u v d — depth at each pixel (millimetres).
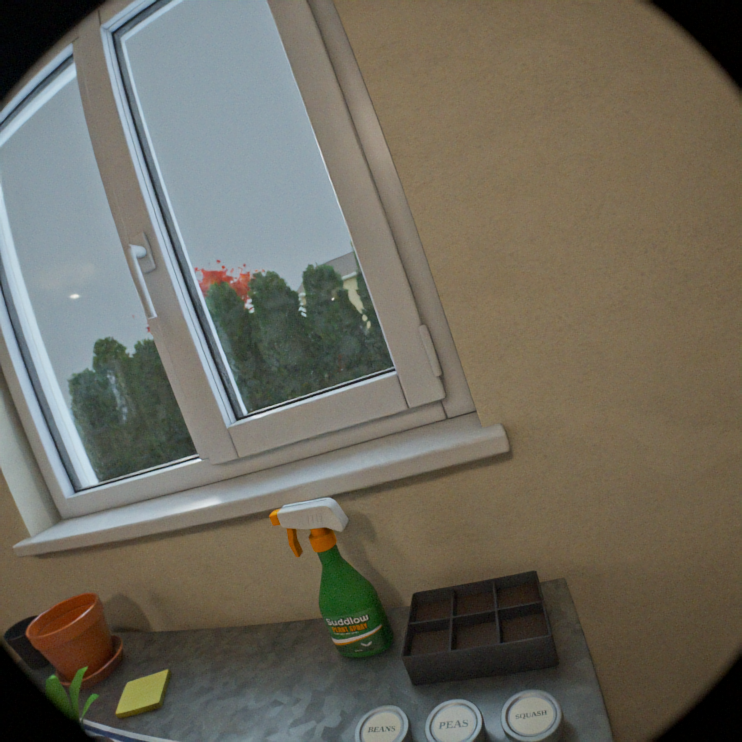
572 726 320
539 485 542
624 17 415
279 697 474
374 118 583
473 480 560
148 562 720
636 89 432
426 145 497
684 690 546
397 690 435
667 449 498
